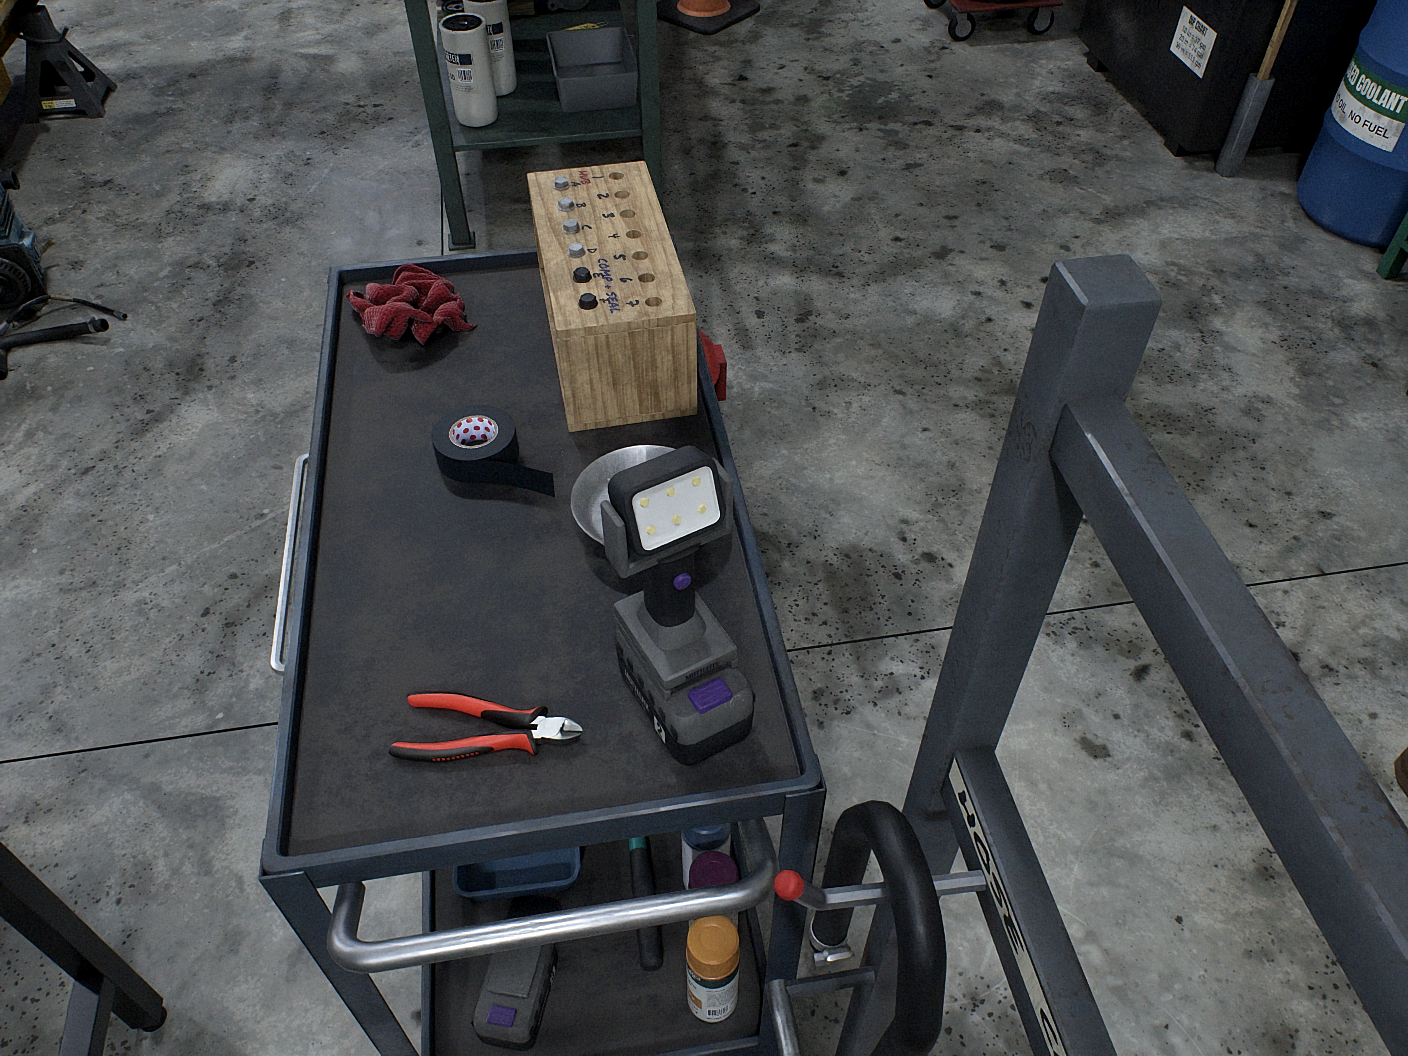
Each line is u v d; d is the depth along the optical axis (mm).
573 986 1444
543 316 1382
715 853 1361
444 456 1157
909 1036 571
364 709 979
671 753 939
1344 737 318
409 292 1352
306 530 1102
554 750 949
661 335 1158
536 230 1393
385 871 881
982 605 525
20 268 2769
